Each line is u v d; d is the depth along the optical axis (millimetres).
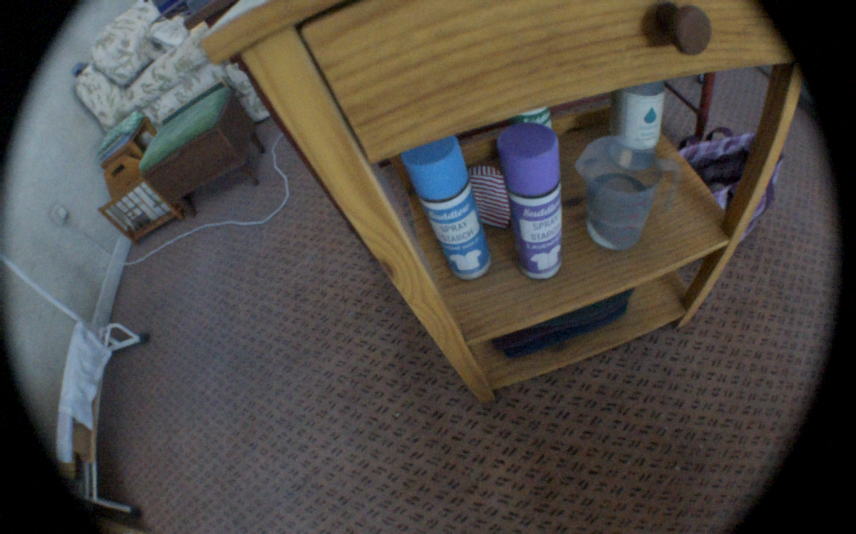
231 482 719
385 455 685
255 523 645
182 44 1265
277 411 805
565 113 1086
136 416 910
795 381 449
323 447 727
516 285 469
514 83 184
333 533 605
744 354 544
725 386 531
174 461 785
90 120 1311
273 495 681
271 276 1057
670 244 427
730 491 406
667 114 965
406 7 144
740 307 599
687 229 428
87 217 1253
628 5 147
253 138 1412
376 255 286
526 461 603
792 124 772
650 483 493
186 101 1464
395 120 193
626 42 166
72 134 1178
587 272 447
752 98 892
